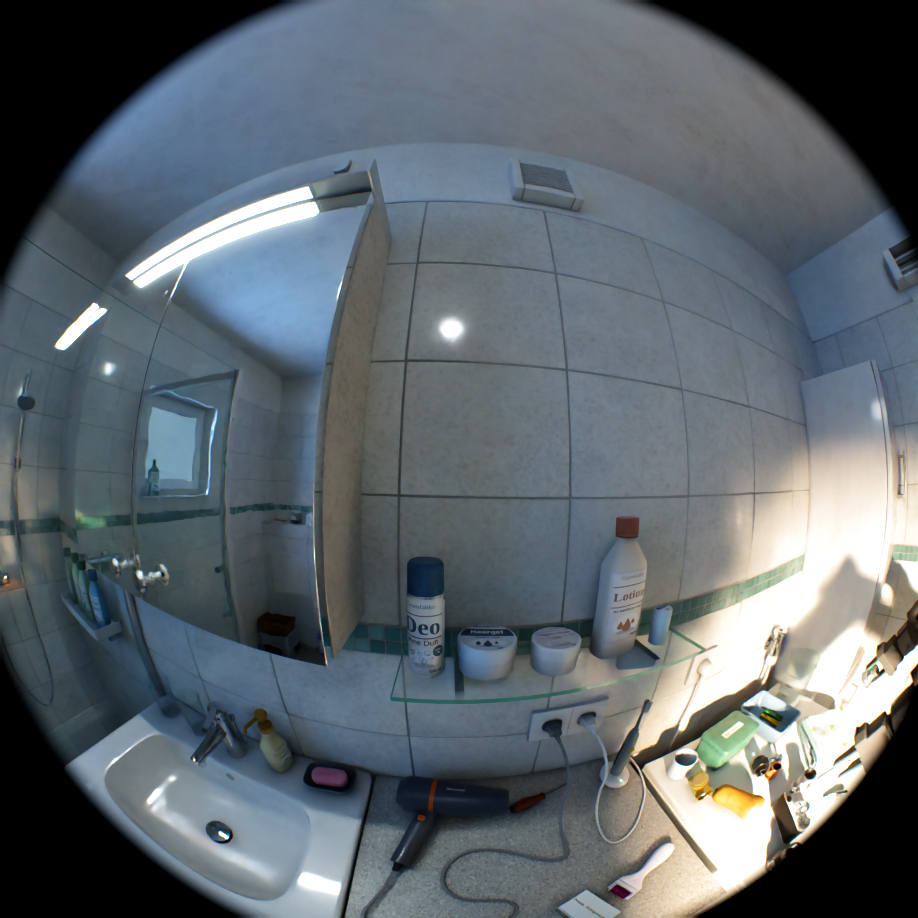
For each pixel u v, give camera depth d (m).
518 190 0.433
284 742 0.331
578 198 0.430
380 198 0.315
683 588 0.426
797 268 0.473
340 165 0.235
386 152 0.464
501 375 0.428
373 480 0.409
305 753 0.362
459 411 0.421
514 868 0.137
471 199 0.460
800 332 0.516
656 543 0.427
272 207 0.259
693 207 0.517
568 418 0.430
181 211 0.406
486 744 0.389
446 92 0.293
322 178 0.238
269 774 0.267
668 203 0.508
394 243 0.434
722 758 0.223
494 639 0.339
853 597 0.220
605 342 0.442
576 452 0.427
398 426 0.415
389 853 0.162
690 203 0.507
